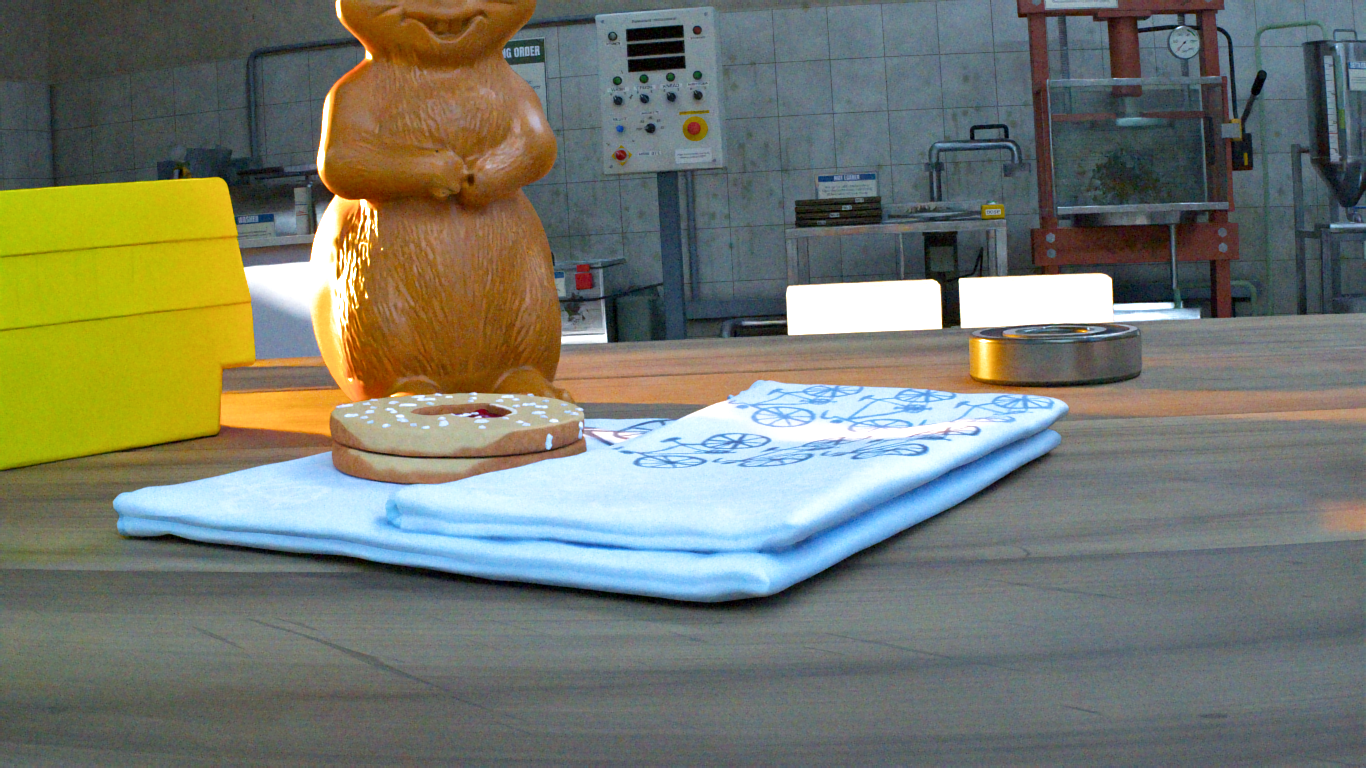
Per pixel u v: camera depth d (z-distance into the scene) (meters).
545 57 5.598
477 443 0.386
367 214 0.567
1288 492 0.355
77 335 0.524
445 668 0.259
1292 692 0.214
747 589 0.281
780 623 0.277
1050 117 4.495
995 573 0.303
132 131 5.875
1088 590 0.284
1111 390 0.565
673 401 0.609
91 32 5.854
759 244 5.578
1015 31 5.347
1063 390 0.574
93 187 0.520
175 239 0.549
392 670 0.259
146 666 0.264
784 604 0.290
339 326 0.570
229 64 5.781
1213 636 0.247
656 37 4.737
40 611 0.306
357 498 0.363
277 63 5.753
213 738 0.224
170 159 5.130
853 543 0.311
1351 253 5.262
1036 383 0.587
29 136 5.752
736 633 0.272
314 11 5.709
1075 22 5.311
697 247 5.611
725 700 0.234
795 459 0.363
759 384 0.472
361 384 0.563
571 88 5.603
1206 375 0.593
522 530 0.314
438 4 0.540
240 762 0.213
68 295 0.519
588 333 4.954
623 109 4.784
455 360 0.555
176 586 0.327
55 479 0.486
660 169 4.793
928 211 5.097
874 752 0.207
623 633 0.276
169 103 5.838
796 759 0.207
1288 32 5.196
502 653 0.267
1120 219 4.591
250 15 5.749
